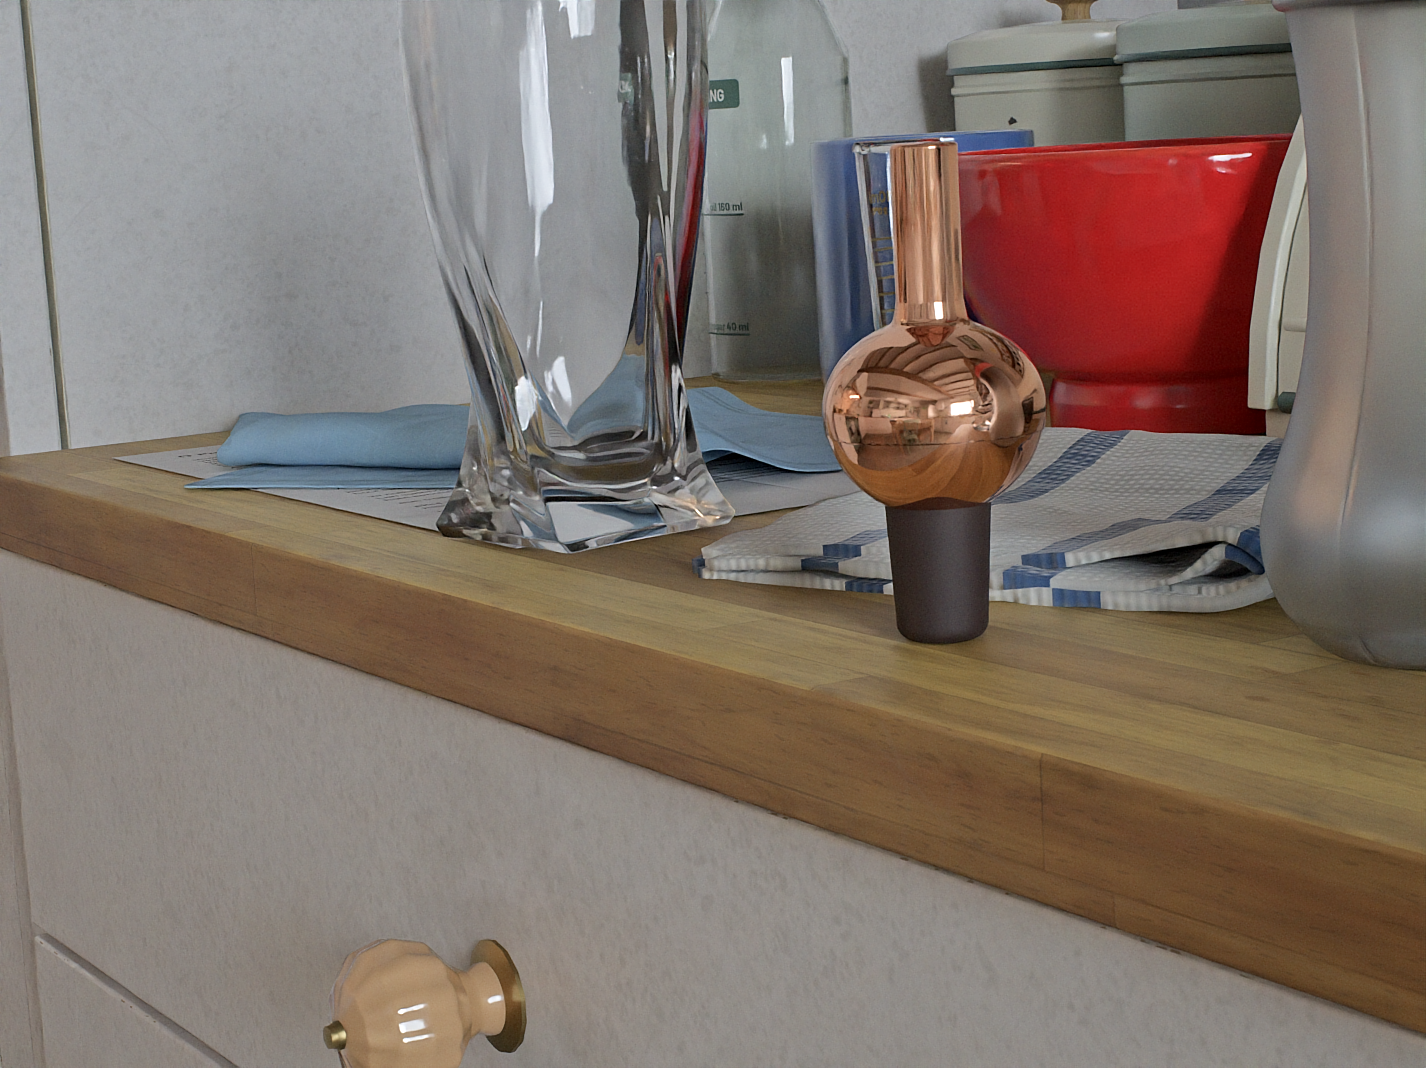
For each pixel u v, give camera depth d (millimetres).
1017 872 443
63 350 960
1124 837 419
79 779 902
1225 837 399
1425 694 458
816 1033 524
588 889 598
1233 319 782
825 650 524
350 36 1007
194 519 761
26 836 963
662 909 570
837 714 483
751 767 511
